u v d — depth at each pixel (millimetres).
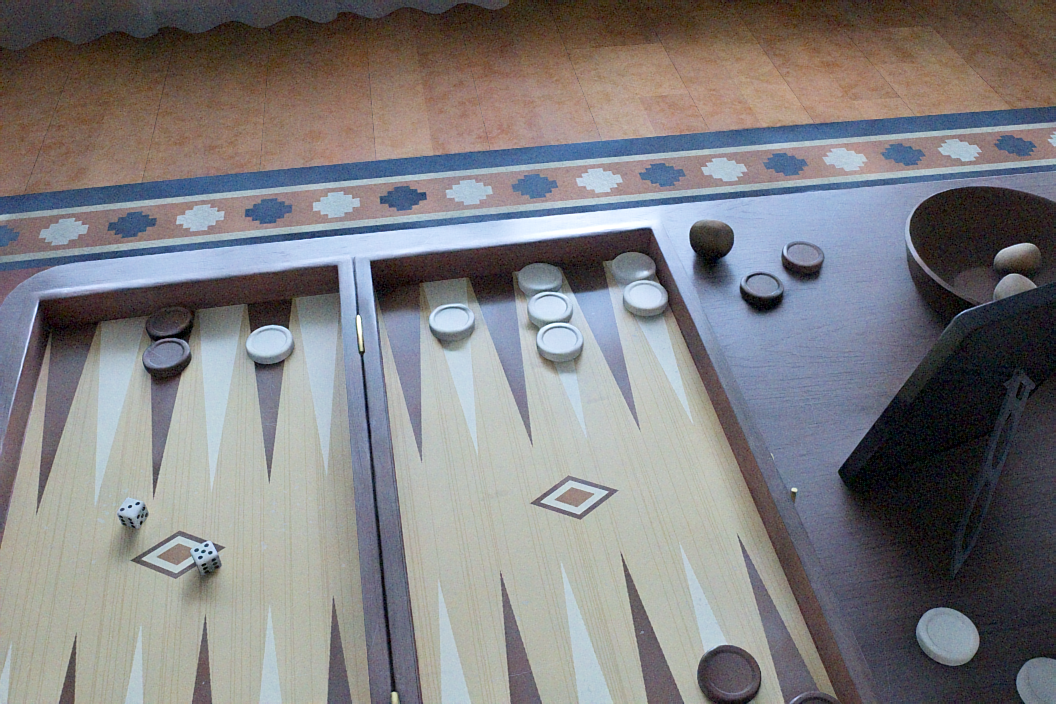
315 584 561
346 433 643
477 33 2002
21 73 1900
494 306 732
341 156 1677
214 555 560
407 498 605
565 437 640
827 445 645
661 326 716
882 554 583
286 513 597
